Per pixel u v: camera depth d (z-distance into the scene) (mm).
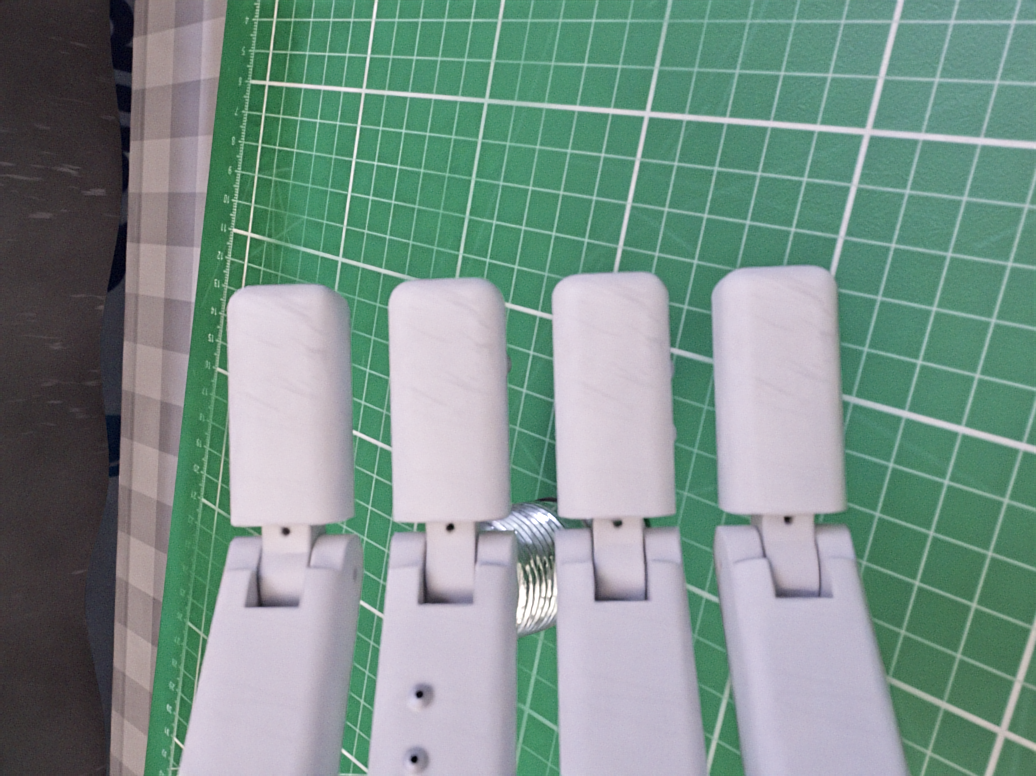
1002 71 151
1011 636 153
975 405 155
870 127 165
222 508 315
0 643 369
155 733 353
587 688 92
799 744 87
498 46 224
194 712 94
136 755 370
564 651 96
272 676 95
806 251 174
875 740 87
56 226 345
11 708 365
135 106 351
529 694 225
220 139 307
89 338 374
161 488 348
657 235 196
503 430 105
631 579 102
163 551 349
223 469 314
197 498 326
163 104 337
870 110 165
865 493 168
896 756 86
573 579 100
